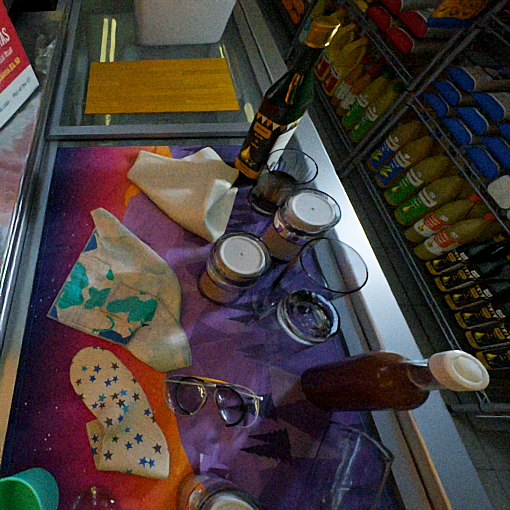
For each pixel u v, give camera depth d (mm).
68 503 353
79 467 370
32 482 298
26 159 536
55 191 599
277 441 374
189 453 372
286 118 450
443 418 359
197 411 394
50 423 395
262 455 368
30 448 382
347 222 503
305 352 425
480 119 987
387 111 1331
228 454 369
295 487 351
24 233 543
